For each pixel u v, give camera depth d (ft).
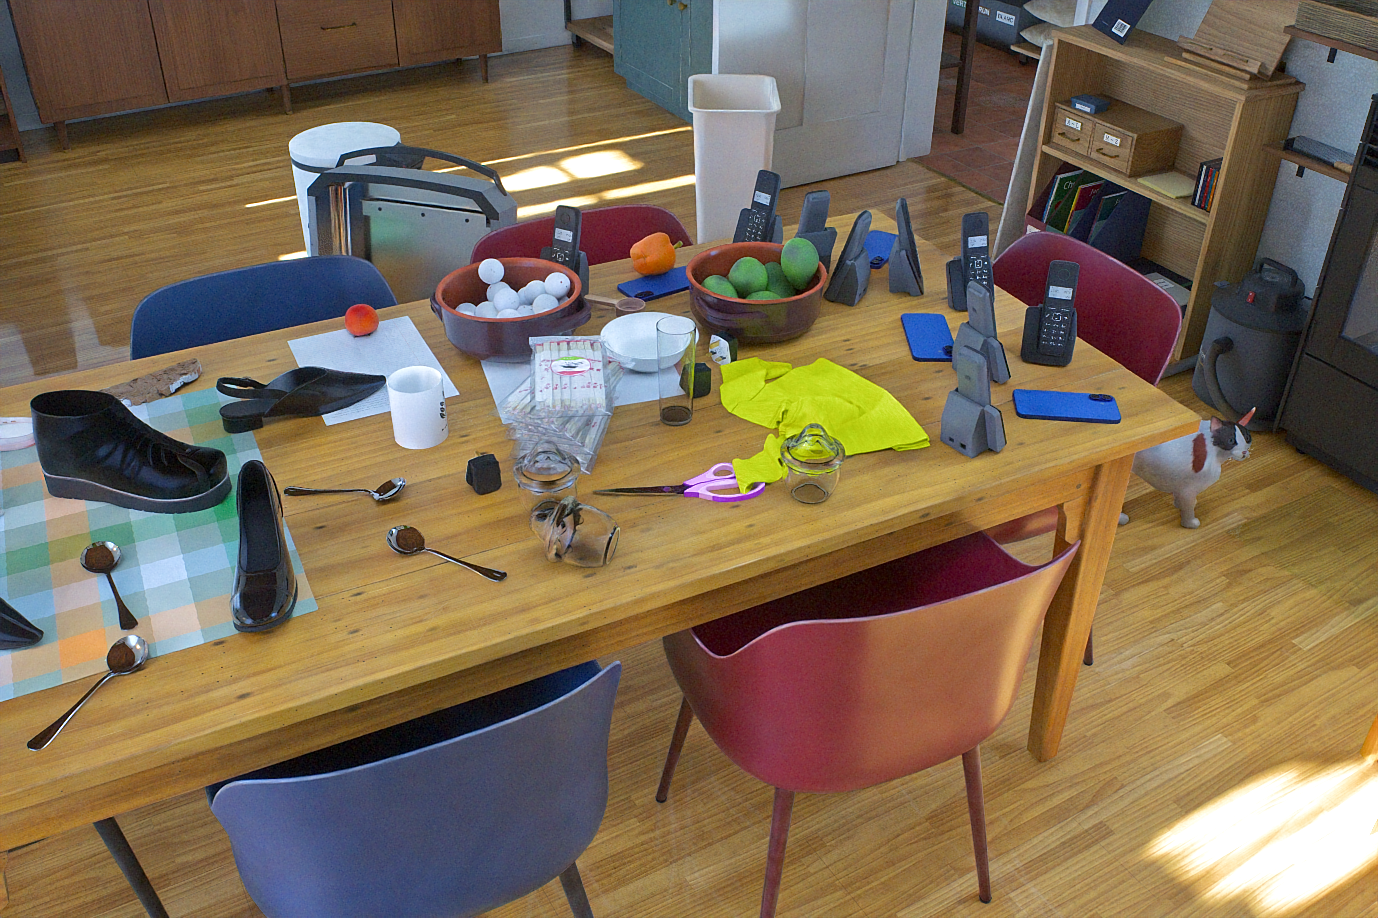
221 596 4.992
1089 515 6.438
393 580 5.096
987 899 6.680
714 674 5.463
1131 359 7.421
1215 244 11.185
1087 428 6.126
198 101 18.151
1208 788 7.379
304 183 10.954
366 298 7.551
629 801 7.282
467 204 9.855
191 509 5.455
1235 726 7.808
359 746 5.678
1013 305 7.250
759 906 6.679
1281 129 10.859
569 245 7.068
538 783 4.643
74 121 17.399
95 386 6.384
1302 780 7.428
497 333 6.376
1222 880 6.818
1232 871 6.869
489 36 18.365
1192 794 7.340
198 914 6.577
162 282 13.050
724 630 6.367
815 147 15.256
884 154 15.881
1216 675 8.199
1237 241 11.342
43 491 5.588
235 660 4.685
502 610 4.947
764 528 5.418
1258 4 10.673
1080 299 7.769
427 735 5.742
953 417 5.867
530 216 14.576
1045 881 6.819
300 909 4.655
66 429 5.308
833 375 6.433
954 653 5.131
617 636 5.317
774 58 14.364
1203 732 7.765
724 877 6.836
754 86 13.920
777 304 6.556
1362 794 7.331
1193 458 9.132
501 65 19.727
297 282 7.451
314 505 5.527
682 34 16.555
